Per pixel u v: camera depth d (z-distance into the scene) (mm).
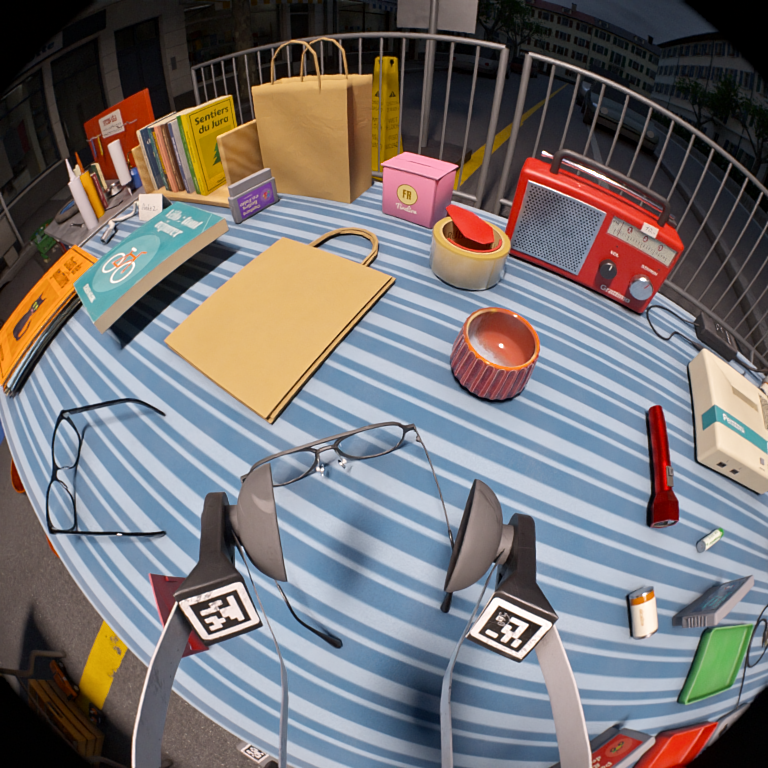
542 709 162
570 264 401
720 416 259
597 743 116
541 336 368
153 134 435
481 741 149
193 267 426
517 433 303
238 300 370
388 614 219
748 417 258
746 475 236
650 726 112
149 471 268
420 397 321
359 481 277
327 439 243
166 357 339
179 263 359
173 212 404
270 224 480
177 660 51
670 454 288
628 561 231
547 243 395
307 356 329
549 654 61
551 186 330
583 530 252
